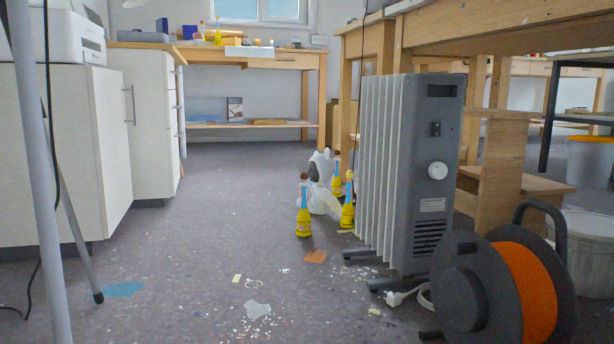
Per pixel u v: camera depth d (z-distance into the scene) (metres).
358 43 1.942
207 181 2.352
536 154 3.565
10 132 1.148
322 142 3.533
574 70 4.025
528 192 1.252
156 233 1.512
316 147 3.763
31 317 0.951
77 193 1.231
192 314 0.979
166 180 1.795
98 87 1.229
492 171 1.230
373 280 1.104
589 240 1.042
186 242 1.430
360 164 1.272
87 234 1.264
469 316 0.713
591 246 1.042
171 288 1.103
